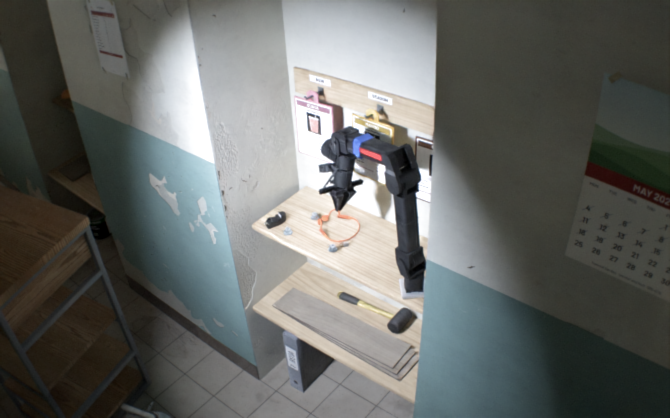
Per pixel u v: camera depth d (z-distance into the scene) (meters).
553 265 1.256
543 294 1.316
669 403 1.201
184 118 1.918
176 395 2.586
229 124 1.925
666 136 0.928
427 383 1.803
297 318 2.298
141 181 2.379
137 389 2.585
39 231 1.982
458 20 1.100
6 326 1.779
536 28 1.000
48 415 2.198
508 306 1.411
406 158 1.653
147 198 2.422
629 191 1.037
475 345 1.564
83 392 2.293
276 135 2.131
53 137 3.293
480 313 1.489
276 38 1.942
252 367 2.607
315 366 2.583
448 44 1.146
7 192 2.206
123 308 3.043
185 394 2.590
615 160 1.026
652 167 0.978
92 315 2.349
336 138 1.767
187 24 1.651
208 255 2.313
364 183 2.100
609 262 1.146
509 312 1.418
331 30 1.825
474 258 1.406
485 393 1.642
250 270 2.301
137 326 2.937
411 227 1.699
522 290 1.354
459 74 1.168
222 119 1.891
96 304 2.400
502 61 1.086
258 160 2.104
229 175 2.015
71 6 2.055
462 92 1.187
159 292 2.904
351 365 2.131
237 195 2.084
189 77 1.781
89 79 2.245
